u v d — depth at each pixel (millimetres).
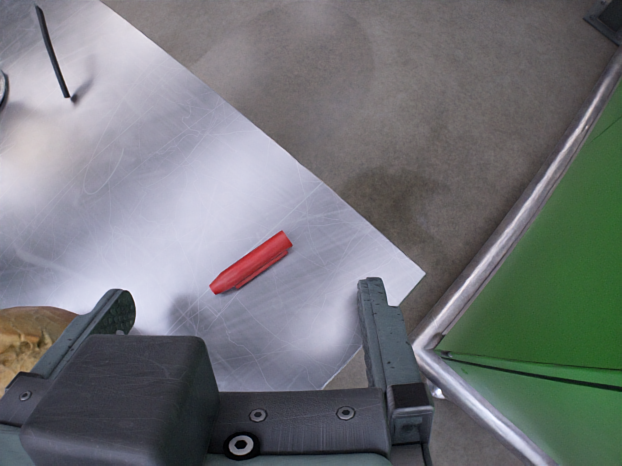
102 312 163
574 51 1308
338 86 1300
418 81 1292
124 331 177
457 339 673
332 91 1296
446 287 1123
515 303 546
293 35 1364
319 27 1368
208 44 1376
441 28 1347
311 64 1327
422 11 1370
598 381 260
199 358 82
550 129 1229
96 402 66
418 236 1164
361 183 1212
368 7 1383
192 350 82
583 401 314
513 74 1287
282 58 1340
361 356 1090
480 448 1002
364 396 94
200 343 85
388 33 1348
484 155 1216
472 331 632
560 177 905
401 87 1289
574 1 1375
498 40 1326
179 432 66
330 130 1261
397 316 145
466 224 1165
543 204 881
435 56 1315
